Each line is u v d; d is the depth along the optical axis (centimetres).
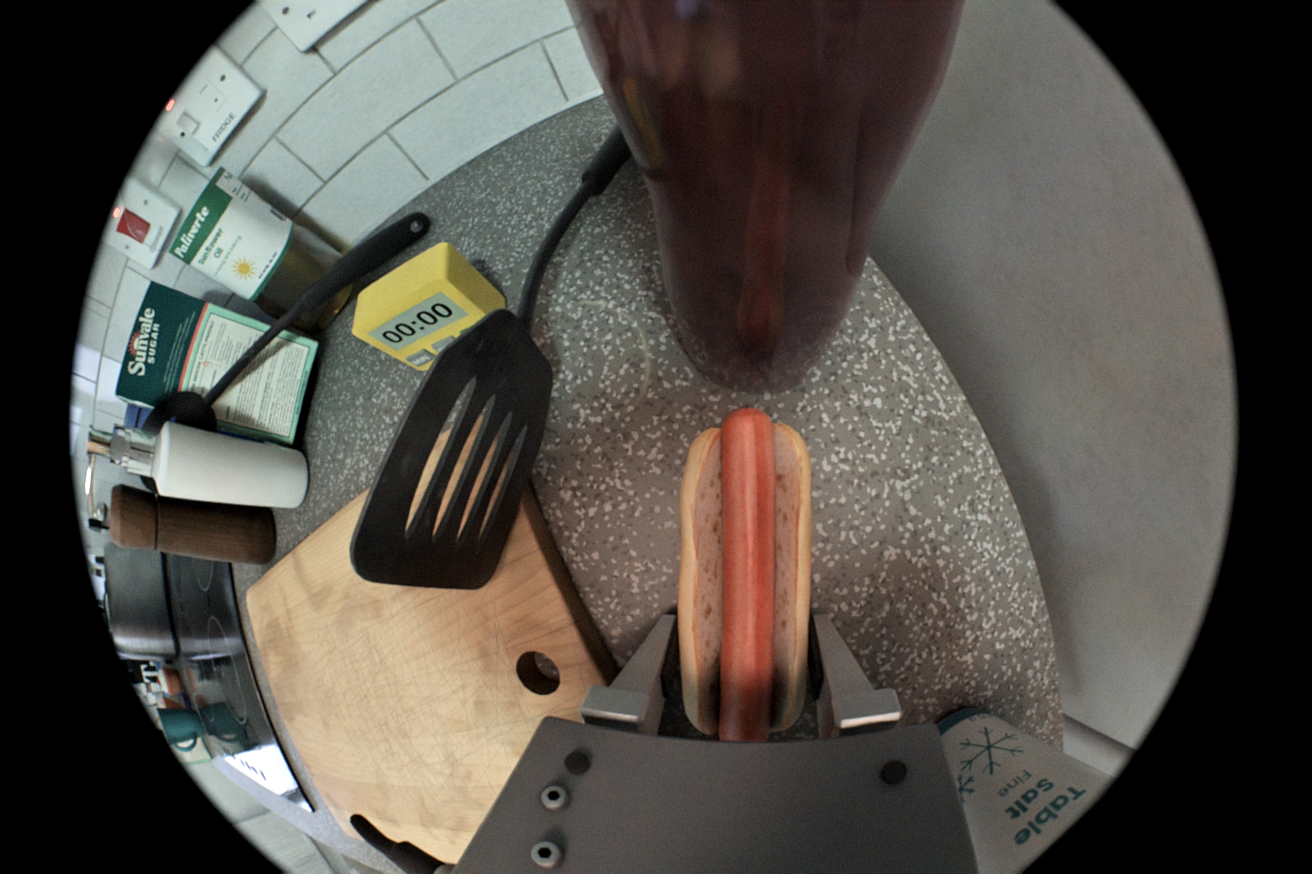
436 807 12.1
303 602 17.2
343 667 15.4
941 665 11.7
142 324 8.8
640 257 19.8
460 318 17.5
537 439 15.9
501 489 14.3
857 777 5.1
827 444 15.5
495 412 12.8
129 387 8.2
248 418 17.8
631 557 16.0
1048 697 9.1
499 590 14.9
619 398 17.9
